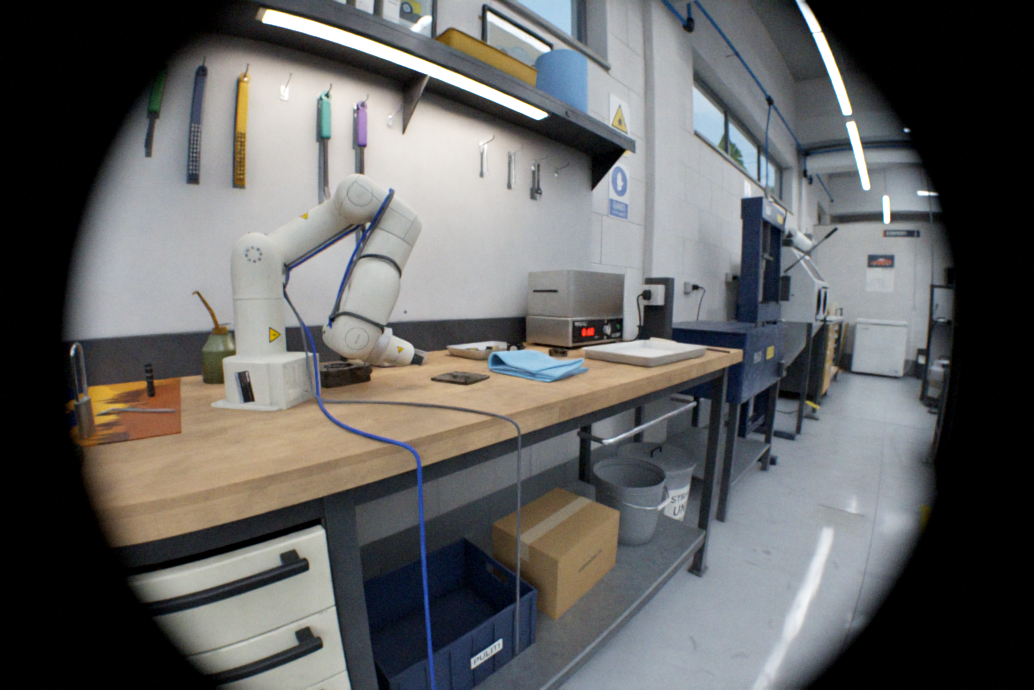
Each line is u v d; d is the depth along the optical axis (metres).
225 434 0.476
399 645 0.919
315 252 0.710
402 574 1.002
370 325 0.643
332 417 0.545
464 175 1.290
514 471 1.727
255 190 0.884
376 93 1.055
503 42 1.438
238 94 0.803
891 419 3.264
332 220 0.741
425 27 1.212
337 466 0.421
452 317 1.314
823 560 1.461
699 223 2.820
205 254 0.829
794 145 4.981
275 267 0.614
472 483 1.567
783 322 2.883
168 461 0.383
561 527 1.148
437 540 1.475
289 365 0.604
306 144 0.950
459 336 1.331
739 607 1.263
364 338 0.641
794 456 2.574
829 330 3.752
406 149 1.140
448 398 0.679
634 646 1.134
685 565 1.520
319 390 0.692
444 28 1.269
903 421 3.179
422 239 1.210
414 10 1.176
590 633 0.975
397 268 0.698
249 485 0.360
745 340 1.702
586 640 0.952
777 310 2.849
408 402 0.633
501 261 1.437
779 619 1.181
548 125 1.421
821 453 2.598
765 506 1.944
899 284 5.354
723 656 1.062
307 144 0.951
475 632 0.793
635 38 2.071
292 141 0.926
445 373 0.865
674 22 2.263
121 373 0.726
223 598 0.334
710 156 2.886
